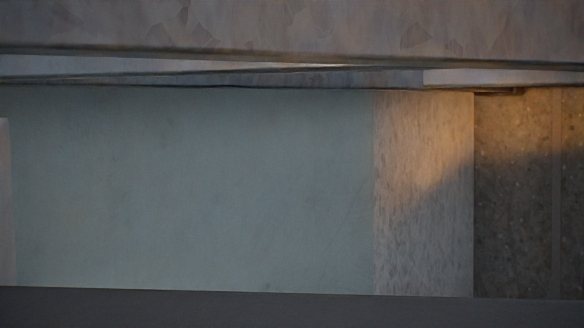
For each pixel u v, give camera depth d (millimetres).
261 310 71
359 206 1127
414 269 1173
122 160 967
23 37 357
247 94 1043
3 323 70
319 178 1096
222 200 1029
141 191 979
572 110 1154
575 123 1153
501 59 487
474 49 477
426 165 1180
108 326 70
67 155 937
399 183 1158
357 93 1122
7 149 136
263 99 1054
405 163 1162
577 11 516
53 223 931
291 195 1076
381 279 1146
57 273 934
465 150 1214
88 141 948
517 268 1194
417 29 457
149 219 984
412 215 1170
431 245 1187
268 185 1060
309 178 1088
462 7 472
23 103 913
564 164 1161
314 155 1092
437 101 1188
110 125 960
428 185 1182
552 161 1168
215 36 400
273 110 1061
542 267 1177
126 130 969
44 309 71
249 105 1045
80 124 943
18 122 911
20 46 357
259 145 1053
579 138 1151
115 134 963
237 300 72
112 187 962
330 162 1103
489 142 1210
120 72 744
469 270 1221
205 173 1018
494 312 72
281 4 417
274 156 1063
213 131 1022
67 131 936
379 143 1141
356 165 1123
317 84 1023
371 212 1136
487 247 1214
